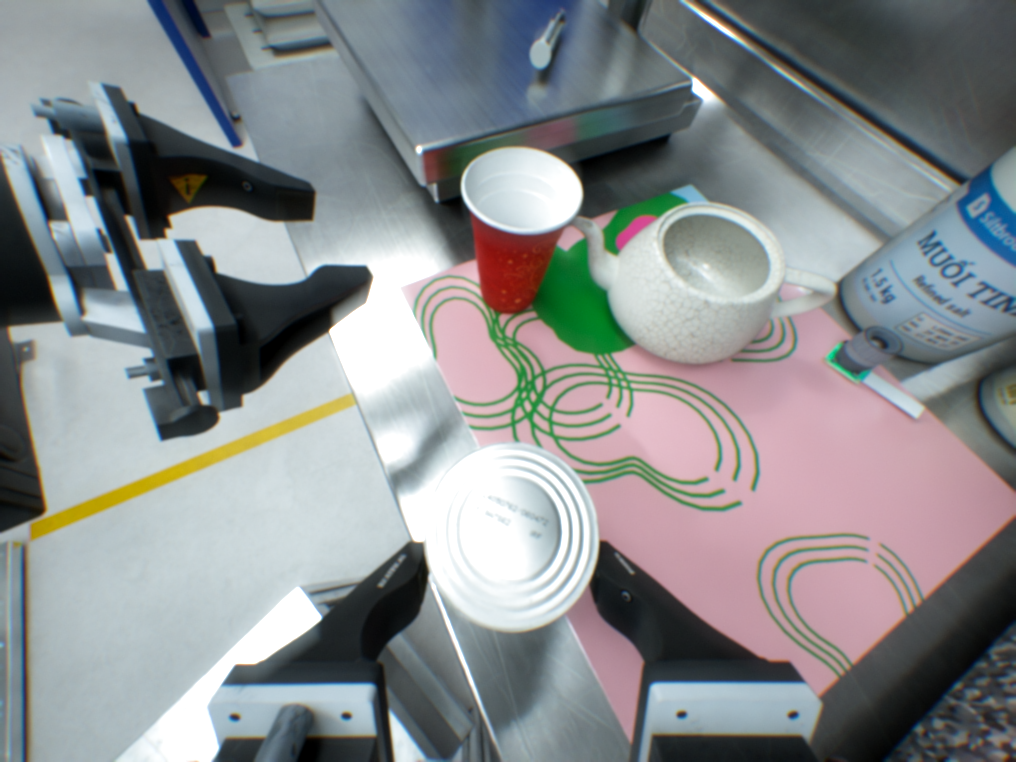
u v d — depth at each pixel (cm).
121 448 111.9
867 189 41.8
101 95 15.1
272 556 102.5
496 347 31.7
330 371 127.6
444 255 36.1
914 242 31.0
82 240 11.4
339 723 9.9
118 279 137.3
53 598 95.2
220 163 17.7
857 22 39.4
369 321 32.2
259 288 13.9
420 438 28.1
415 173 31.9
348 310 17.8
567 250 37.2
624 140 41.9
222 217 153.9
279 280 142.4
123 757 50.1
